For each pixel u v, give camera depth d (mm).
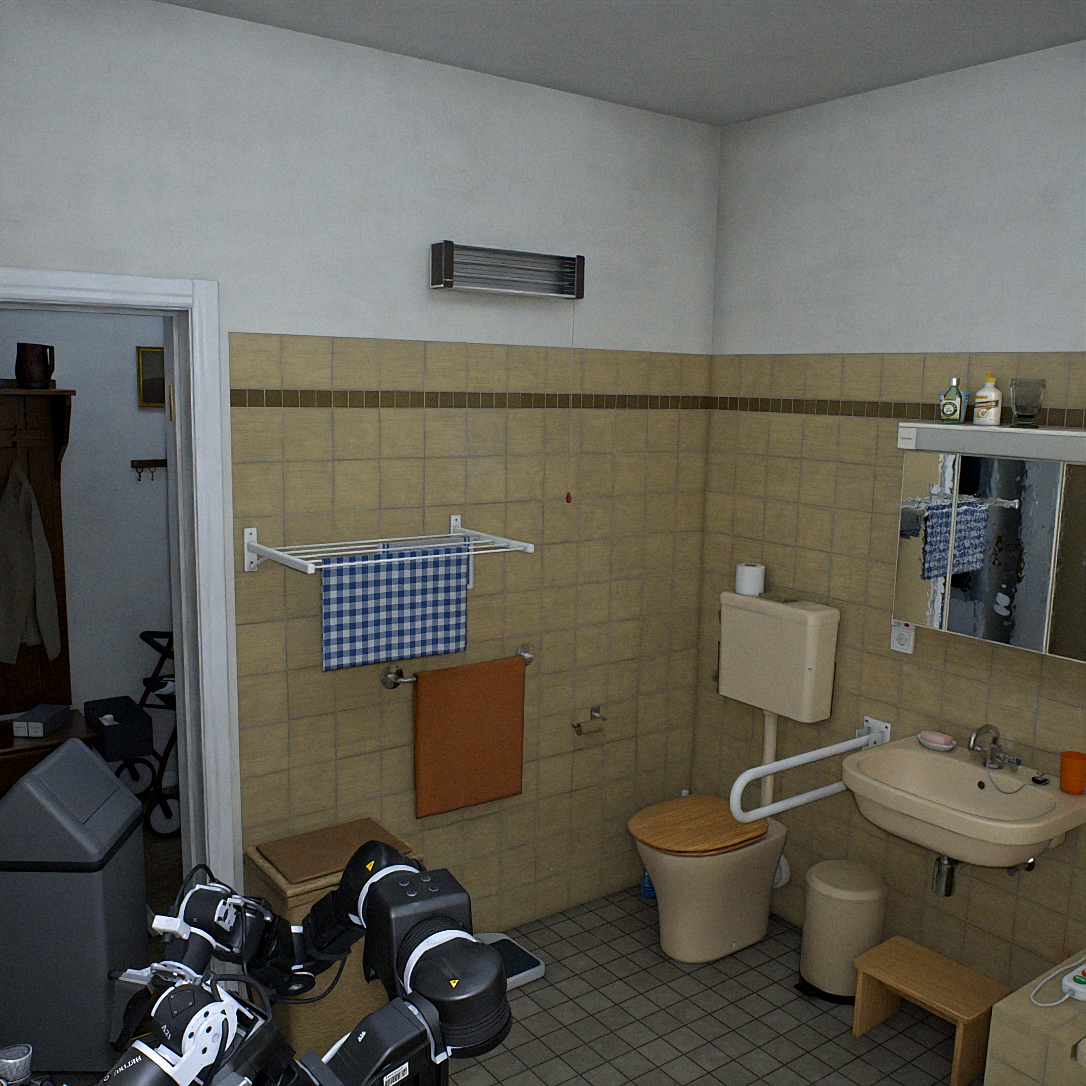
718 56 2897
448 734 3272
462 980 1169
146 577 4638
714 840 3293
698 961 3432
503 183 3203
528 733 3558
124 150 2549
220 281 2734
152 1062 889
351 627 2741
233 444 2815
